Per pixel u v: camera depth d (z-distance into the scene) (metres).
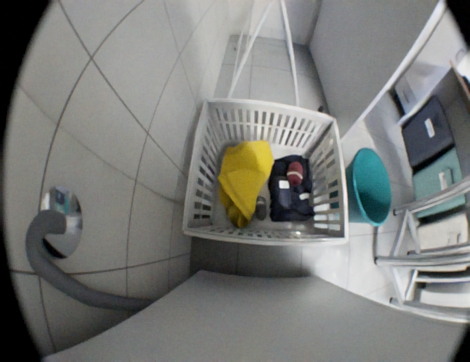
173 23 0.250
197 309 0.248
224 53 0.878
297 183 0.554
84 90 0.084
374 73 0.342
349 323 0.176
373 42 0.291
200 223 0.482
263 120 0.743
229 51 0.891
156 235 0.330
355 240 0.608
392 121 0.831
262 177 0.601
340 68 0.577
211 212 0.590
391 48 0.212
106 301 0.111
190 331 0.172
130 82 0.180
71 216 0.082
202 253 0.593
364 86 0.422
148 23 0.167
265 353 0.146
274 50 0.906
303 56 0.908
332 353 0.120
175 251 0.444
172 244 0.423
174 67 0.325
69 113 0.068
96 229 0.137
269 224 0.622
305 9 0.669
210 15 0.473
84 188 0.113
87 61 0.071
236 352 0.146
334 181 0.643
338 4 0.410
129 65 0.164
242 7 0.737
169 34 0.253
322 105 0.788
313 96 0.802
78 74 0.064
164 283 0.355
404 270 0.542
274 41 0.943
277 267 0.586
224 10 0.658
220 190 0.571
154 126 0.292
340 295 0.314
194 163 0.425
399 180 0.696
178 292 0.300
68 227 0.075
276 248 0.604
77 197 0.099
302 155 0.696
